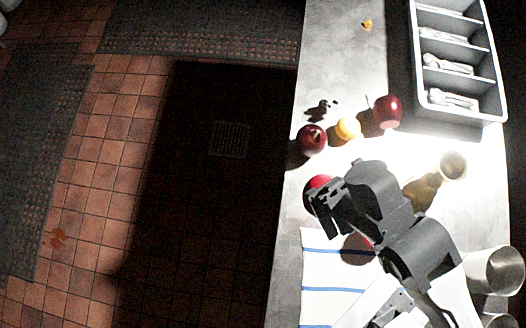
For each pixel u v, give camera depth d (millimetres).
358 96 1004
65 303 1652
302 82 1021
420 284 348
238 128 1964
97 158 1921
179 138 1947
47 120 2005
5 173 1898
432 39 968
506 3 2313
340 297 825
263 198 1830
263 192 1840
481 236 863
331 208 510
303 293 830
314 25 1092
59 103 2049
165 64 2115
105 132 1975
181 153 1918
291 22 2198
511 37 2193
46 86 2092
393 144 954
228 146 1930
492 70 941
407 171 912
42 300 1650
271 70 2082
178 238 1767
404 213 398
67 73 2126
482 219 878
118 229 1783
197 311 1646
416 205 897
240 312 1645
